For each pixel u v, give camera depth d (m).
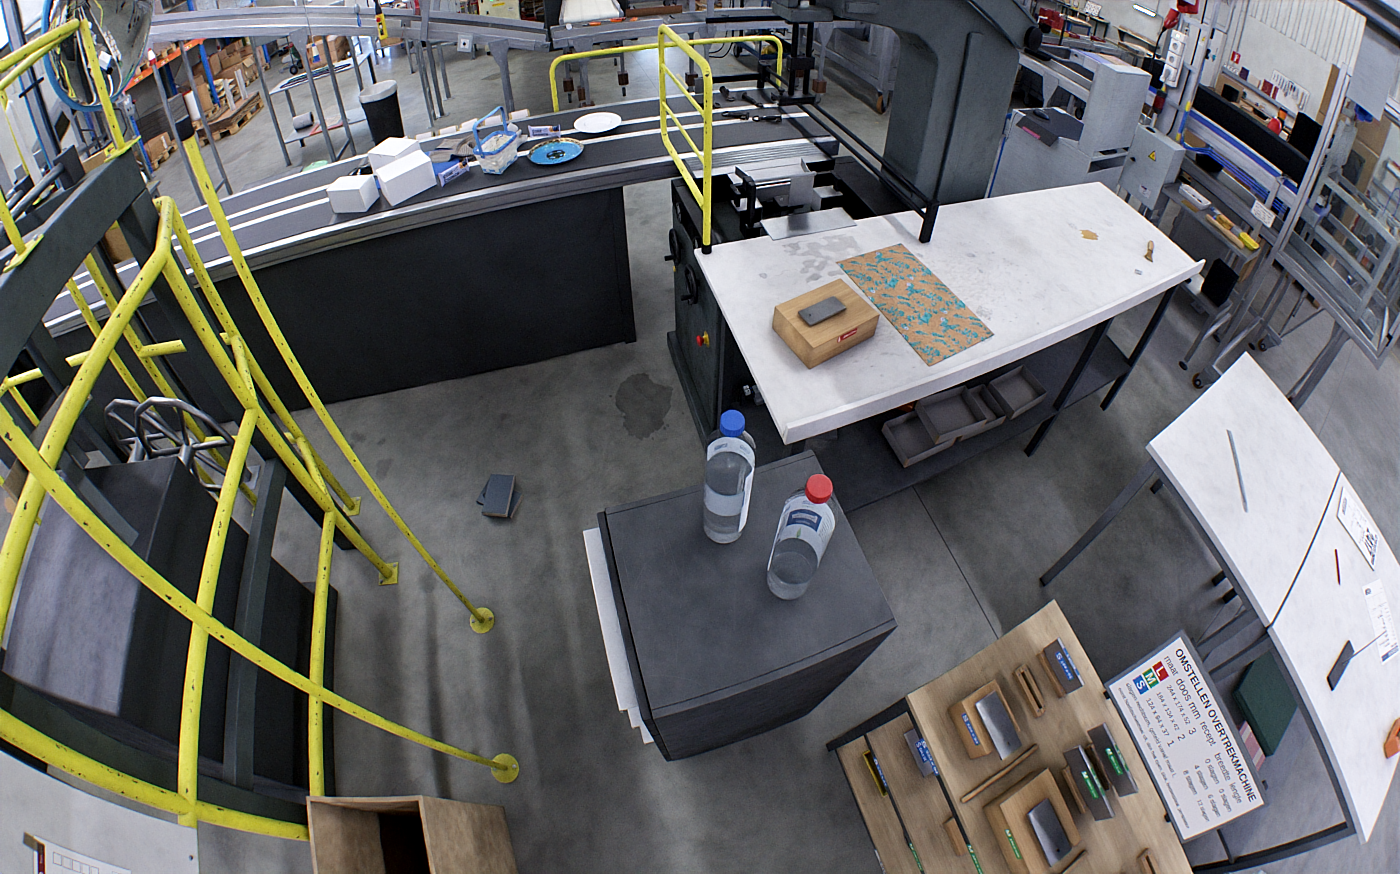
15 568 0.244
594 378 2.558
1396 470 1.280
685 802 1.217
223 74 7.853
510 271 2.276
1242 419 1.139
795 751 1.330
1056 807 0.541
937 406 1.913
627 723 1.414
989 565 1.754
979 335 1.384
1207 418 1.172
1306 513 0.808
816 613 0.825
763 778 1.269
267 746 0.899
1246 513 0.894
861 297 1.402
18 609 0.444
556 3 6.726
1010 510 1.924
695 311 2.115
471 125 2.606
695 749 1.171
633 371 2.593
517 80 6.136
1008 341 1.366
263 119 6.306
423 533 1.901
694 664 0.766
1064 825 0.508
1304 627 0.571
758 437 1.909
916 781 0.910
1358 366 2.124
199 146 5.915
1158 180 2.239
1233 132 1.966
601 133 2.386
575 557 1.872
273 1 10.038
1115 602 1.514
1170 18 1.977
